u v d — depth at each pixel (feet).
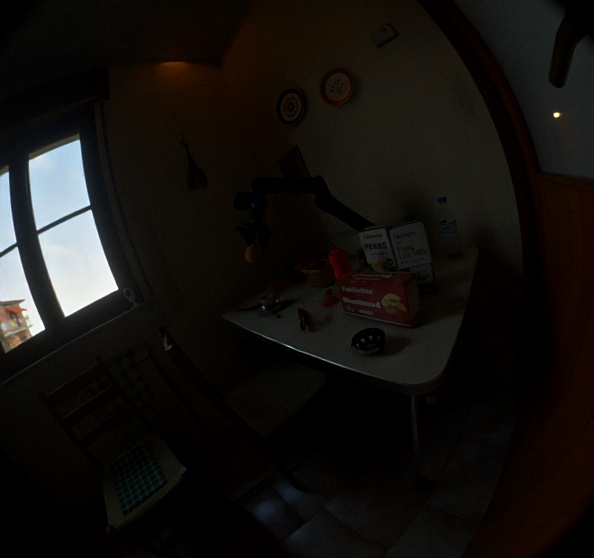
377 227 2.015
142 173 3.140
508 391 2.045
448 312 1.267
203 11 2.102
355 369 1.180
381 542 1.050
